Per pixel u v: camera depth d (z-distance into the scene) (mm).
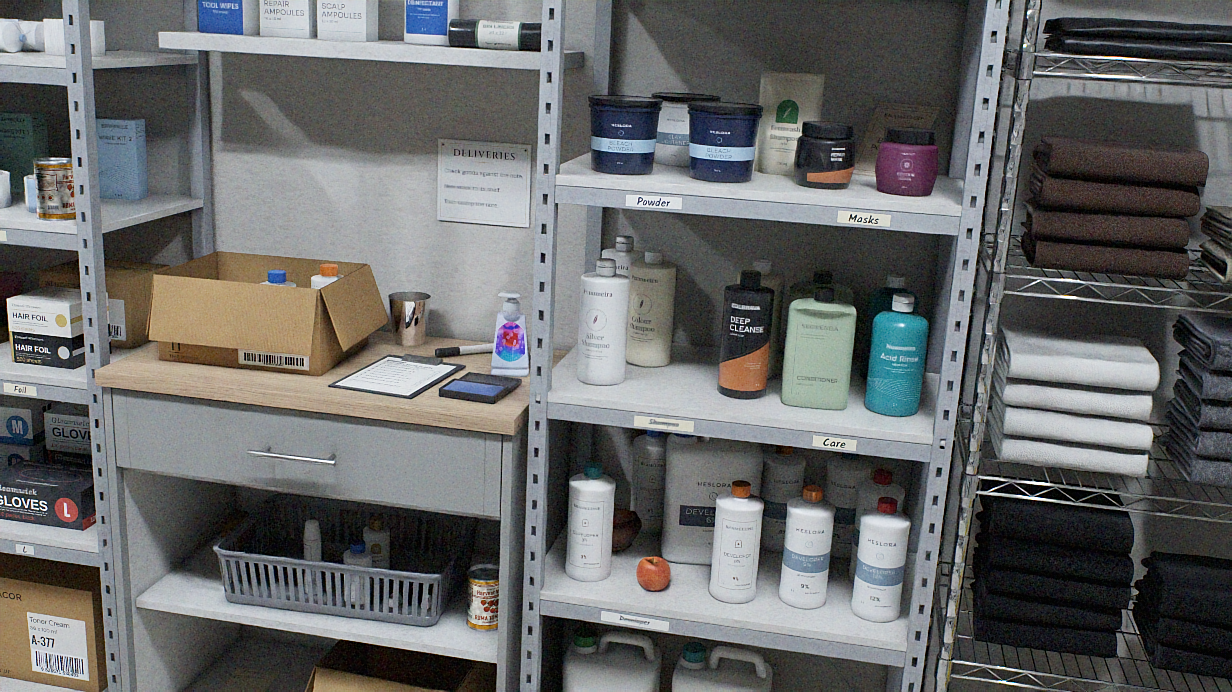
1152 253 1925
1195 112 2198
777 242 2414
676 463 2308
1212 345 1946
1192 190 1902
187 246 2688
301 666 2768
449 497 2181
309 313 2240
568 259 2513
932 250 2356
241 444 2243
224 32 2375
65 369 2384
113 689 2482
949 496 2431
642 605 2190
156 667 2528
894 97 2300
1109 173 1907
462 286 2576
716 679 2310
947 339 1954
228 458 2256
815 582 2193
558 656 2696
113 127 2509
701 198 1983
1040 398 2024
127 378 2245
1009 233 1901
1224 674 2062
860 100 2314
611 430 2587
